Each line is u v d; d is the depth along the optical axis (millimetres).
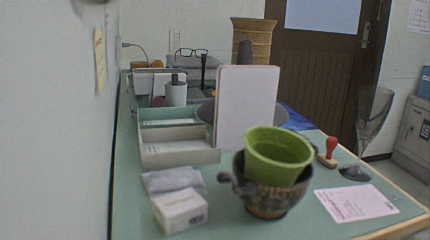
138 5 1457
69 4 262
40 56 176
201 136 779
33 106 161
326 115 2142
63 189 219
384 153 2398
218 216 501
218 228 472
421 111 2056
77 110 304
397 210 521
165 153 621
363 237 456
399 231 481
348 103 2146
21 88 141
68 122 257
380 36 1948
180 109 899
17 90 136
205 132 776
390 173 2203
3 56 118
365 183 616
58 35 223
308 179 453
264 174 448
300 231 471
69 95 266
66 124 248
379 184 613
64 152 234
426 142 2017
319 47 1904
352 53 1997
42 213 160
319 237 458
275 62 1854
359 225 485
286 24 1799
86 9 371
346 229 476
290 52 1874
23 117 143
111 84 852
